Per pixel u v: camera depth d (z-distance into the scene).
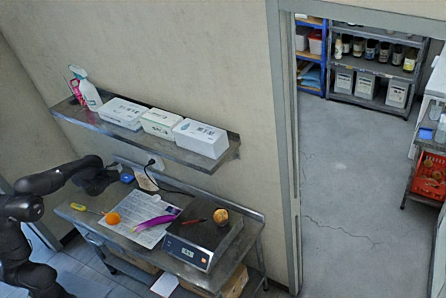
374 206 3.174
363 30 3.675
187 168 2.109
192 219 1.956
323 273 2.702
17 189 1.509
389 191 3.303
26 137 2.380
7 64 2.156
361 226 3.016
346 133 3.931
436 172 3.092
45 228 2.690
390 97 4.077
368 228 3.001
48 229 2.724
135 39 1.584
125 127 1.753
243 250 1.936
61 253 2.847
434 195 2.985
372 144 3.792
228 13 1.268
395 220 3.060
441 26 0.967
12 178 2.377
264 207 1.995
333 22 3.831
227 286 2.219
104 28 1.633
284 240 2.131
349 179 3.419
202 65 1.496
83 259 2.806
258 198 1.963
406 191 2.972
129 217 2.106
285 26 1.236
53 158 2.593
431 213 3.112
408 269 2.721
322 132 3.947
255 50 1.319
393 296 2.566
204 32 1.375
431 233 2.959
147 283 2.419
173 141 1.680
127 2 1.461
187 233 1.888
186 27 1.401
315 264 2.758
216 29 1.339
